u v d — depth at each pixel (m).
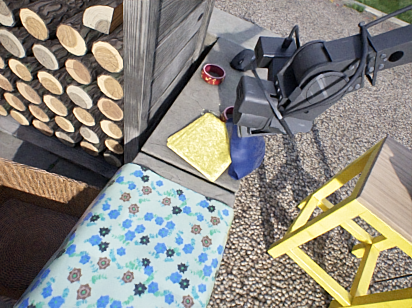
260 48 0.426
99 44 0.603
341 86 0.305
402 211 0.590
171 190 0.538
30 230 0.907
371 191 0.605
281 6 2.690
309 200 1.024
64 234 0.927
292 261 0.992
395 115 1.890
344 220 0.649
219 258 0.484
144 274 0.429
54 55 0.689
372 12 3.408
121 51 0.606
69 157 1.011
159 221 0.490
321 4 3.080
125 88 0.593
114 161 0.998
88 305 0.384
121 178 0.525
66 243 0.446
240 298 0.864
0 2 0.614
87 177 1.091
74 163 1.015
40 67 0.799
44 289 0.382
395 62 0.306
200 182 0.569
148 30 0.474
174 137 0.614
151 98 0.729
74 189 0.827
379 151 0.716
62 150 1.022
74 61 0.678
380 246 0.949
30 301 0.373
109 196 0.494
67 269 0.403
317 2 3.088
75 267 0.407
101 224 0.456
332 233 1.117
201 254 0.469
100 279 0.408
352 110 1.781
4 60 0.782
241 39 1.034
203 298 0.429
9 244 0.866
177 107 0.697
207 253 0.473
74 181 0.800
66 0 0.668
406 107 2.011
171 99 0.990
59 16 0.646
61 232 0.928
